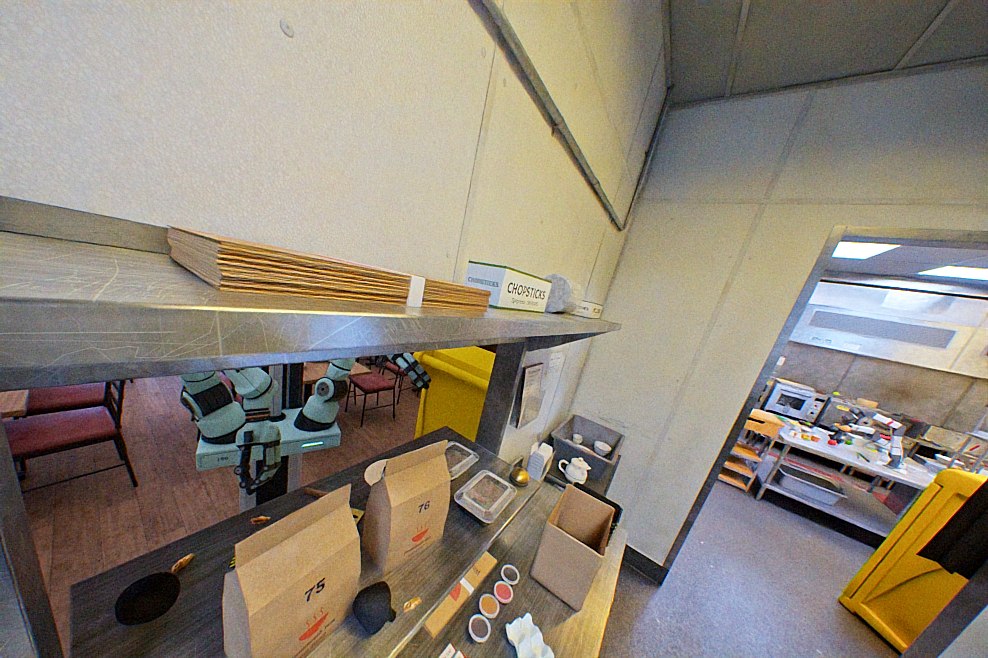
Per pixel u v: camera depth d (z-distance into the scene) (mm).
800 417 5049
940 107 1247
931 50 1191
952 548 1445
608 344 2140
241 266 196
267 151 371
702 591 2096
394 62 458
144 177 301
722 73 1495
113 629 536
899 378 4847
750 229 1631
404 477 727
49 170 259
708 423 1827
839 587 2399
